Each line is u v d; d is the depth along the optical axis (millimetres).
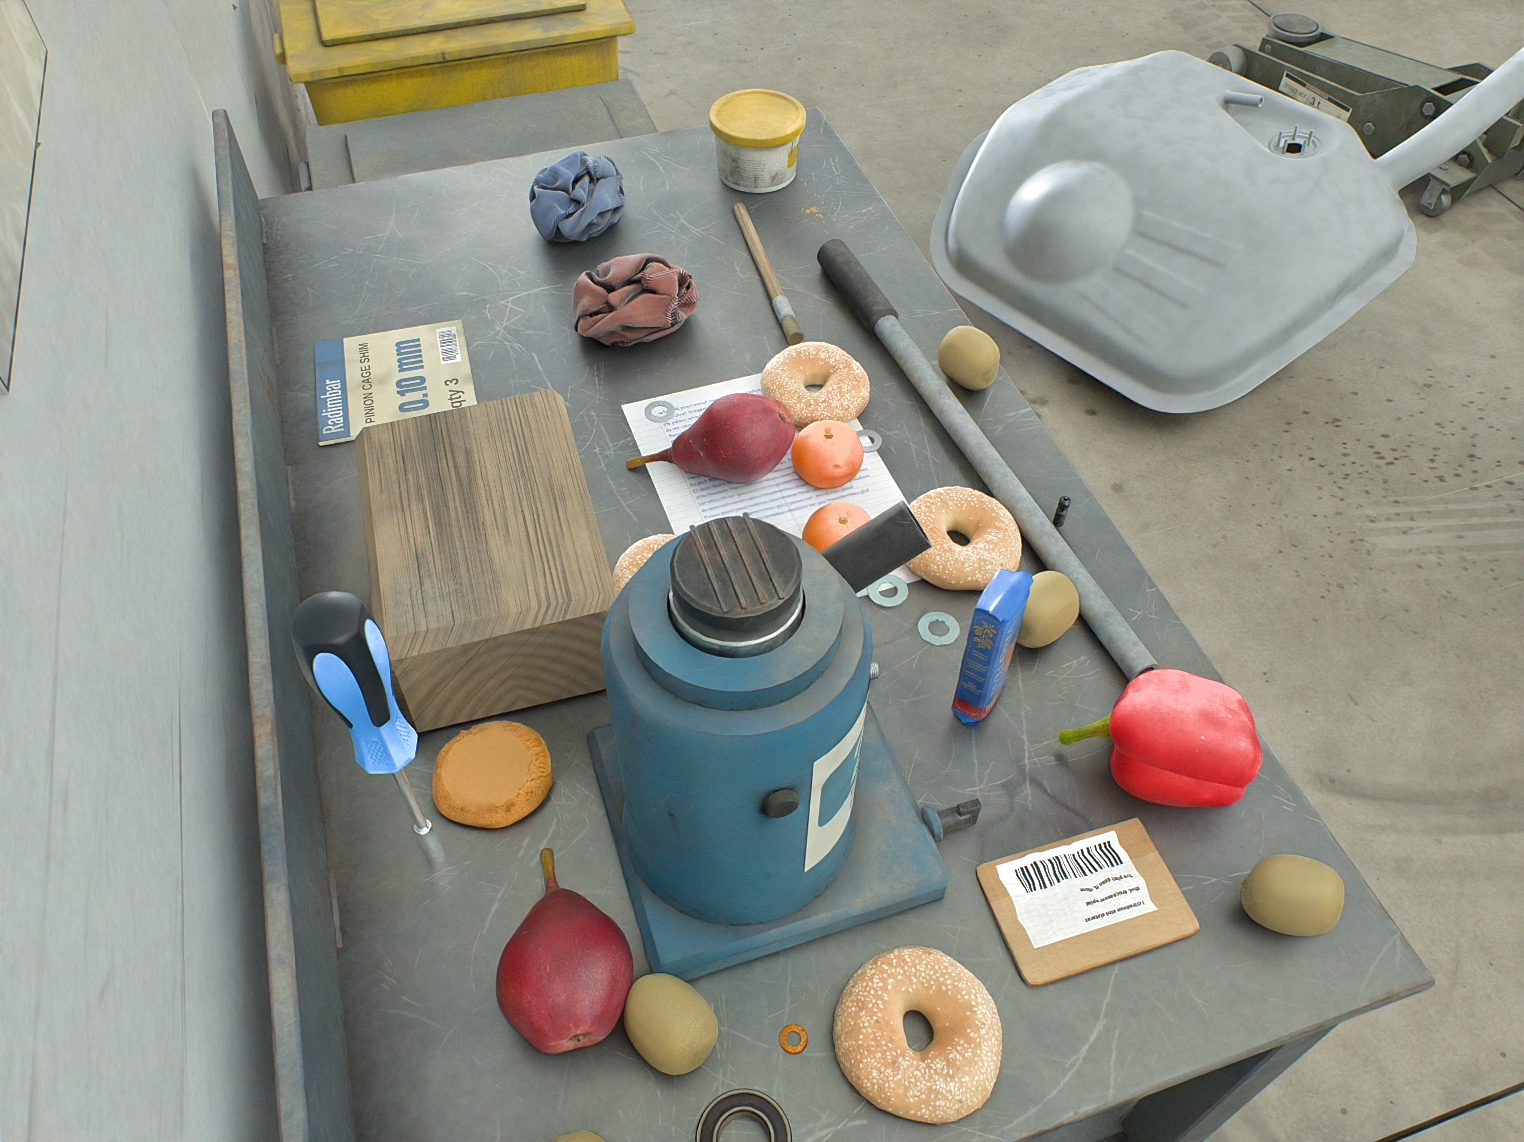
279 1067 506
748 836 547
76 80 712
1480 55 2978
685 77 2880
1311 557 1895
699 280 1012
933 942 636
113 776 490
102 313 644
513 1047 599
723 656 492
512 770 685
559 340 959
